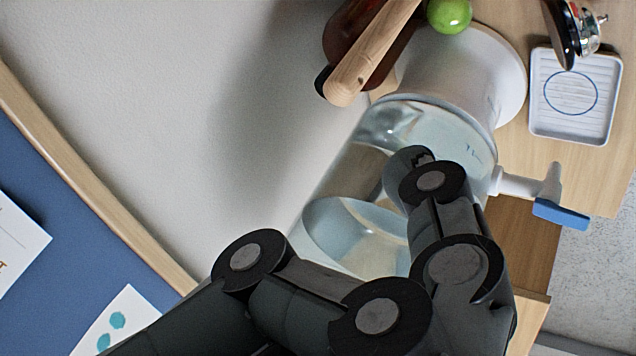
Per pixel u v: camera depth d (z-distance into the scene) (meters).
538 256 0.933
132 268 0.375
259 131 0.510
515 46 0.498
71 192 0.308
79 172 0.303
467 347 0.061
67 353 0.324
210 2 0.400
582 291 2.082
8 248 0.262
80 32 0.295
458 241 0.078
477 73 0.489
